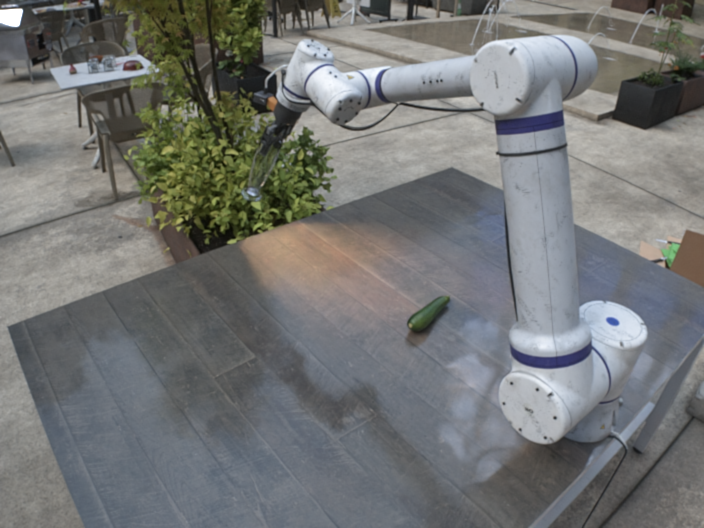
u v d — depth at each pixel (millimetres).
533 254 902
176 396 1261
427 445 1165
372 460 1130
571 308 930
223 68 5519
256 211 2424
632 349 1036
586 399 974
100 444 1131
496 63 804
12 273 3017
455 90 1114
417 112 5674
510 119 840
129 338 1425
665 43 4838
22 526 1731
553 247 887
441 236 1923
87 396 1245
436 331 1489
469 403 1270
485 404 1268
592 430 1155
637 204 4019
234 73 5544
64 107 5700
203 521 995
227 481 1073
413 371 1357
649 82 5643
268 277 1682
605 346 1037
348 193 3983
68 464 1082
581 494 1925
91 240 3346
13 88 6447
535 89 793
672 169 4683
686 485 1940
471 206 2128
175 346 1406
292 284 1655
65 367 1322
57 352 1366
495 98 830
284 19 9641
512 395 1021
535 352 946
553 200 863
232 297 1592
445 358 1399
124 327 1461
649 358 1408
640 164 4734
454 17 11361
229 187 2304
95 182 4065
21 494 1838
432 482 1086
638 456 2066
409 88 1212
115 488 1043
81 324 1464
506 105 818
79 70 4172
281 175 2346
